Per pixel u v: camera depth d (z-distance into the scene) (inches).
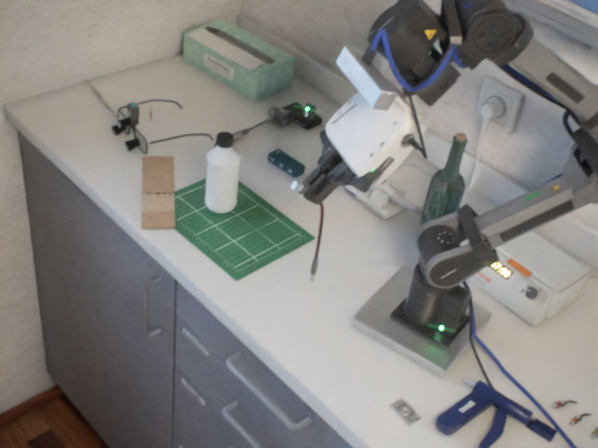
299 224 55.65
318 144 63.68
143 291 58.11
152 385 63.24
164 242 52.61
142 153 60.02
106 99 65.25
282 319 48.45
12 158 66.33
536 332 50.07
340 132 39.82
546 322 50.87
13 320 76.18
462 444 42.85
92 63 66.74
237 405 53.55
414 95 38.22
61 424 83.03
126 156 59.50
